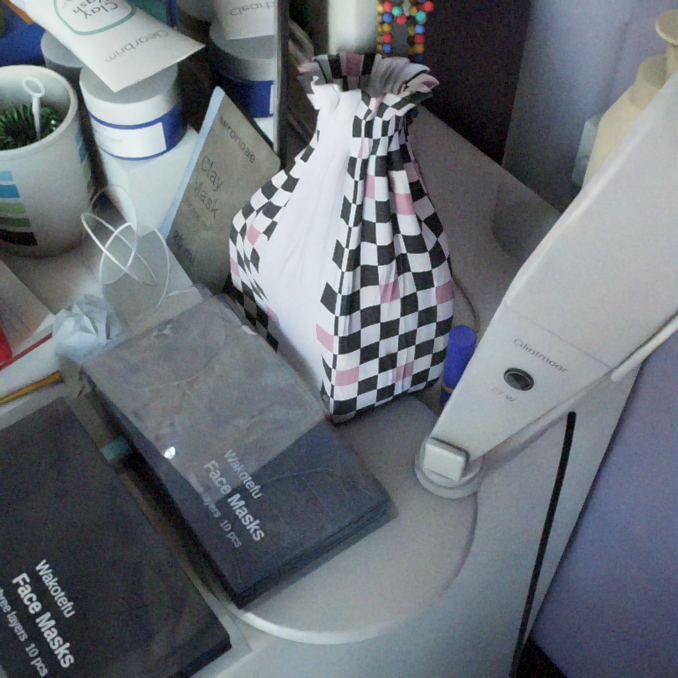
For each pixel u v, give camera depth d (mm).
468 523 531
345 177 498
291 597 505
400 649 771
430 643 824
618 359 403
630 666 1053
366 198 501
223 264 616
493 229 674
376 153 491
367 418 567
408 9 508
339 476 522
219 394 552
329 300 513
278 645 576
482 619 896
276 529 504
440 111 808
